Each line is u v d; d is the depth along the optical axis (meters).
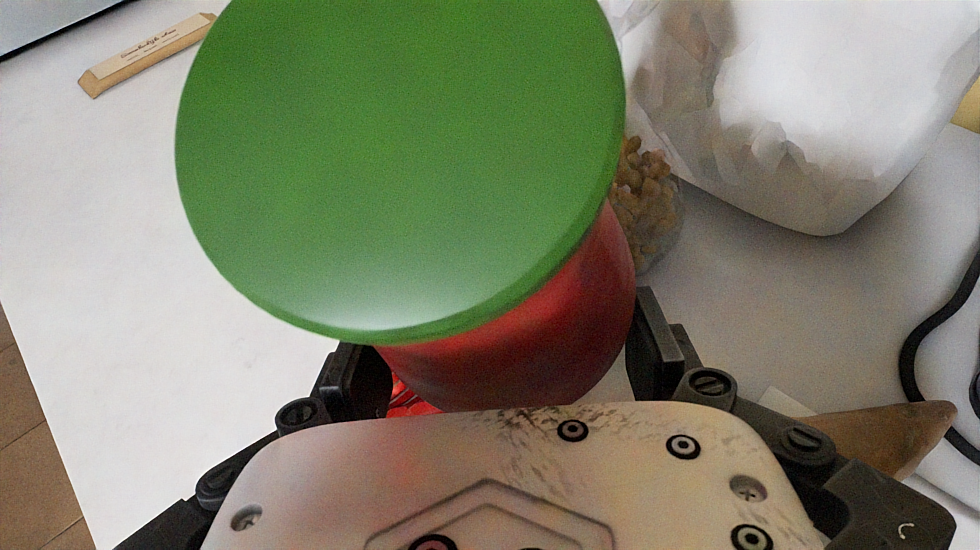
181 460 0.370
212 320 0.433
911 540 0.102
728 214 0.435
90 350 0.430
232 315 0.434
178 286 0.457
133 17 0.736
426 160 0.062
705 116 0.397
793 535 0.084
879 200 0.384
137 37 0.704
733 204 0.437
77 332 0.442
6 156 0.589
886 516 0.107
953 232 0.402
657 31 0.383
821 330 0.370
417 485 0.098
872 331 0.366
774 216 0.416
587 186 0.060
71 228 0.513
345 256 0.062
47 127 0.612
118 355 0.425
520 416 0.110
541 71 0.062
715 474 0.094
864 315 0.373
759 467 0.094
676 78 0.398
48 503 1.320
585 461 0.098
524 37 0.063
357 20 0.067
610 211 0.120
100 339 0.435
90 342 0.435
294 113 0.066
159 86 0.633
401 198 0.062
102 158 0.568
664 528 0.085
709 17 0.348
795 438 0.120
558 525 0.087
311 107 0.066
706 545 0.083
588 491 0.092
